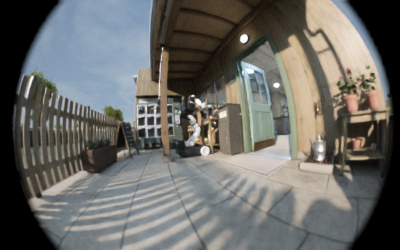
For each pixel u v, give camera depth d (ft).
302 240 0.467
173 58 9.649
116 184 2.699
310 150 2.983
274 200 1.731
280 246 0.587
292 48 3.036
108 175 3.297
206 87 12.020
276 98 22.802
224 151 7.191
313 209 0.896
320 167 1.858
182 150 7.061
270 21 3.440
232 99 7.956
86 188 1.779
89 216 0.850
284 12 2.384
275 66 12.350
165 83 6.458
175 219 1.588
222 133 7.337
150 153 9.141
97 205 1.323
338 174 1.226
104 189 2.152
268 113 7.806
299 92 3.345
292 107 3.753
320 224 0.492
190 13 4.328
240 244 0.886
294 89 3.555
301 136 3.433
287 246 0.524
